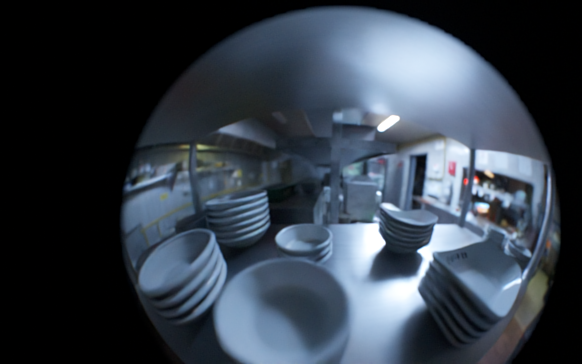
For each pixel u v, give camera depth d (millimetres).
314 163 1376
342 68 117
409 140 3409
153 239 444
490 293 79
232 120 235
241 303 75
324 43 53
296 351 58
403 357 84
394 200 4345
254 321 72
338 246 304
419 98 168
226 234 205
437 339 92
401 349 94
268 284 102
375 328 126
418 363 71
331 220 473
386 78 131
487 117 93
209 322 85
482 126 138
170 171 663
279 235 214
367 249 295
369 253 281
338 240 331
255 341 55
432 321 120
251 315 75
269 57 60
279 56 65
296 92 189
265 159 3933
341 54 80
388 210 308
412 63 71
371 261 254
